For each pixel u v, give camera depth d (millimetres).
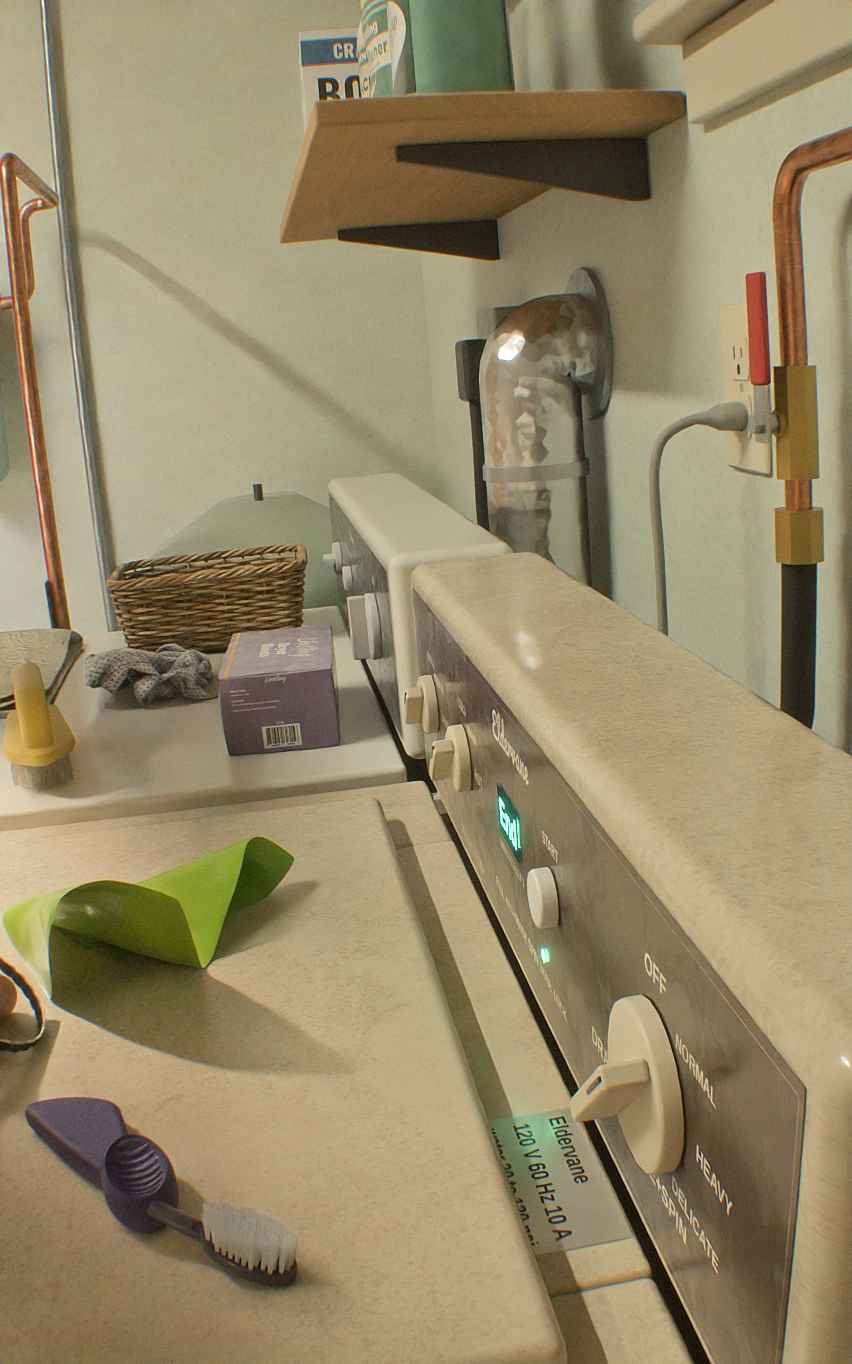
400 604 936
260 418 2115
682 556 972
